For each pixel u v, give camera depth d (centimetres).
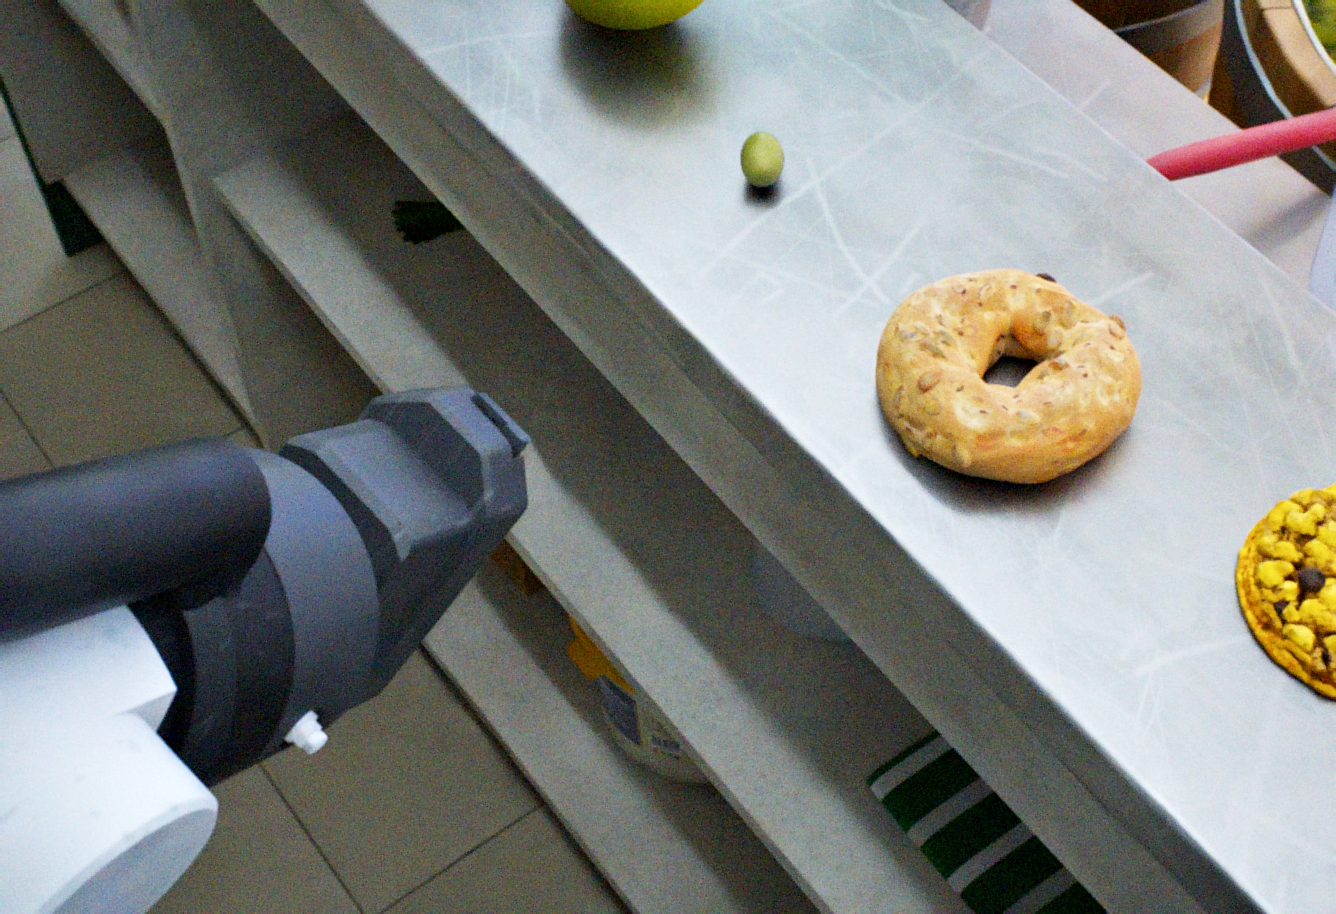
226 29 125.3
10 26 168.3
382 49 81.5
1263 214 87.3
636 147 75.6
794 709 108.4
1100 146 75.7
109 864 39.8
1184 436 67.1
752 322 70.2
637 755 144.6
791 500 73.9
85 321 188.0
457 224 130.3
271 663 48.0
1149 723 60.3
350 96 93.4
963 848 102.2
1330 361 69.2
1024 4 95.9
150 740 42.4
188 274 176.0
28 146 180.5
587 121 76.4
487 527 57.4
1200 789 59.0
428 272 128.1
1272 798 58.8
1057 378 65.3
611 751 146.9
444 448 57.3
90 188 182.5
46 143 179.3
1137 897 66.6
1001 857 102.0
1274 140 83.9
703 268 71.8
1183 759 59.6
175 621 46.3
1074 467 65.0
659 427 81.6
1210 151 82.0
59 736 40.6
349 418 161.5
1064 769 66.2
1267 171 89.0
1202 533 64.7
